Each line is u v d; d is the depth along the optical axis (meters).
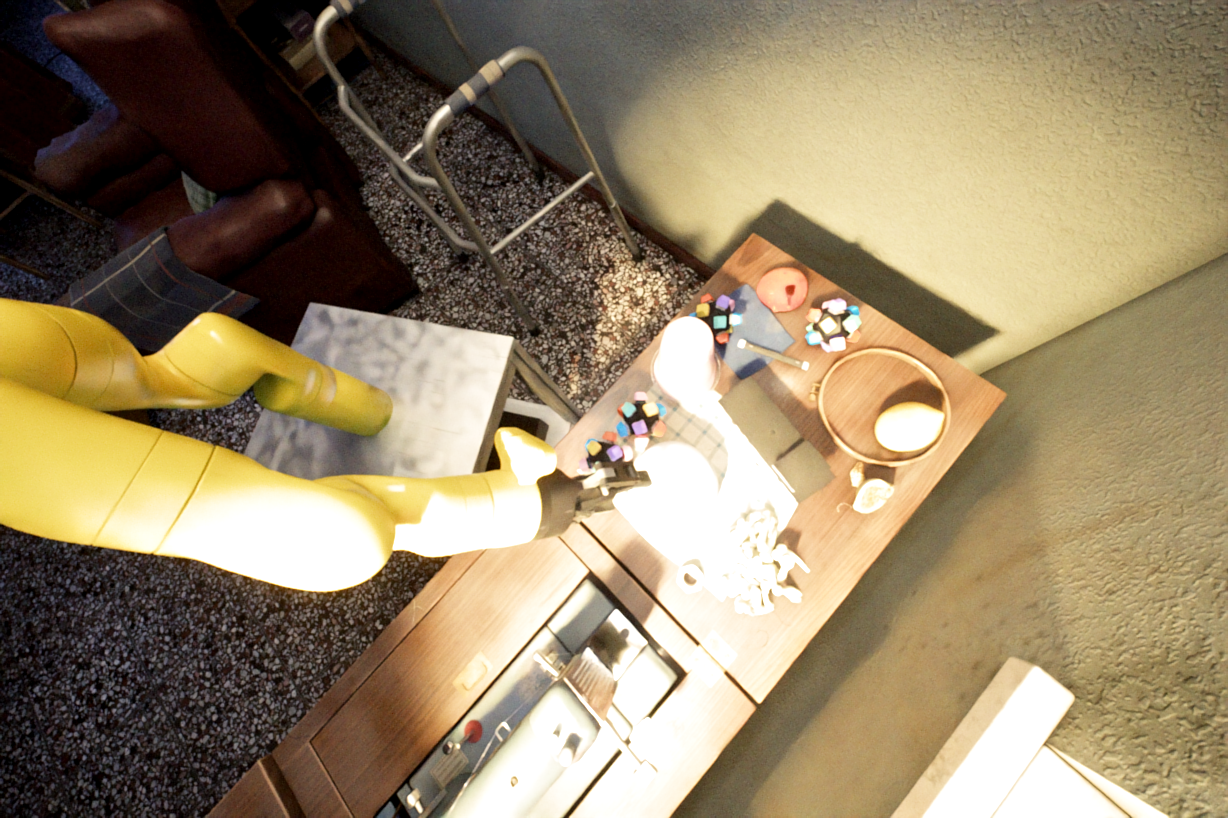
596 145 1.440
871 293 1.051
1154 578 0.327
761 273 0.740
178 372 0.506
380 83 2.158
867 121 0.744
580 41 1.109
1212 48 0.441
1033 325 0.812
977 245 0.772
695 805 0.654
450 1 1.408
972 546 0.546
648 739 0.580
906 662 0.492
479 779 0.433
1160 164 0.531
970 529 0.577
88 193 1.485
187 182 1.299
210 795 1.371
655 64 0.988
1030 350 0.850
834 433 0.651
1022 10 0.515
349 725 0.646
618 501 0.672
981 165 0.671
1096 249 0.647
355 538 0.303
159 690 1.490
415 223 1.876
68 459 0.226
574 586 0.649
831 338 0.647
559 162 1.742
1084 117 0.547
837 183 0.882
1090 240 0.643
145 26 0.854
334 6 0.982
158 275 1.178
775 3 0.706
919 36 0.604
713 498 0.586
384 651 0.667
